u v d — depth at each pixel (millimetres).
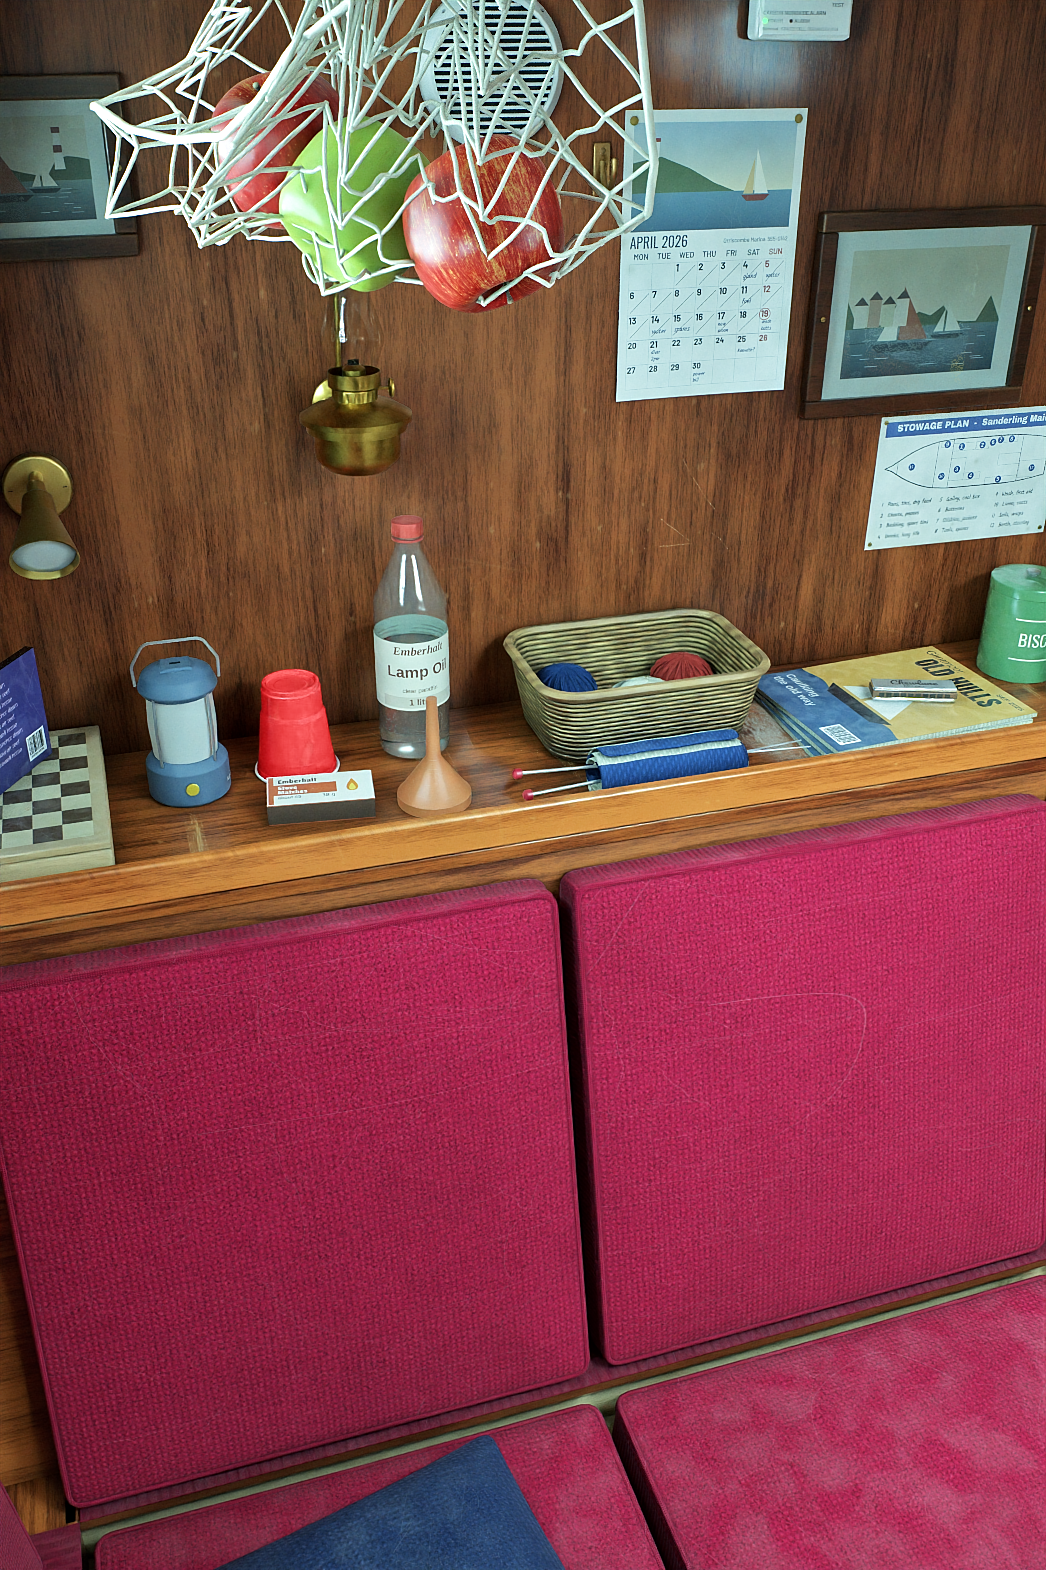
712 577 1715
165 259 1355
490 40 734
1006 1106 1619
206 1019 1309
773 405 1629
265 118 624
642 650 1708
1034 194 1600
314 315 1423
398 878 1401
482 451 1548
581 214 1456
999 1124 1621
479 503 1576
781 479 1679
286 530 1523
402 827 1364
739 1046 1483
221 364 1418
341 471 1390
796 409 1640
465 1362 1483
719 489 1660
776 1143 1525
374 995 1353
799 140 1487
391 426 1361
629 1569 1362
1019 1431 1481
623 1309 1532
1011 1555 1359
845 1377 1551
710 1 1393
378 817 1463
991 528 1807
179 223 1343
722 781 1454
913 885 1509
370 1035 1358
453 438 1531
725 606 1741
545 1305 1498
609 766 1464
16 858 1317
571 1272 1502
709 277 1530
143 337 1383
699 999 1457
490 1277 1463
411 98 709
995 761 1558
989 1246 1668
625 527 1646
